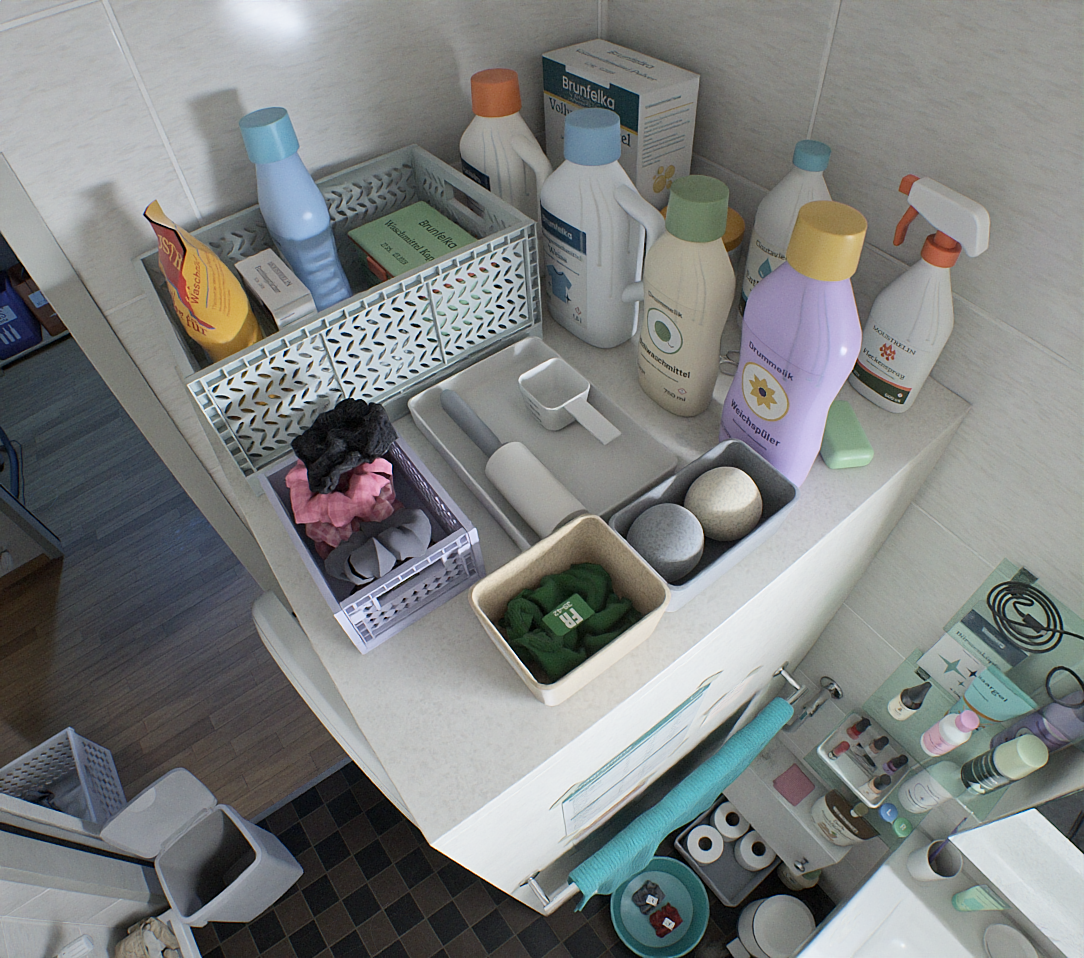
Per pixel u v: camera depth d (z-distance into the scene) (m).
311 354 0.598
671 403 0.691
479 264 0.656
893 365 0.652
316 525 0.557
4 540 2.497
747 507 0.559
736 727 1.343
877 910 1.123
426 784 0.477
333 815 2.038
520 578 0.544
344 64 0.689
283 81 0.661
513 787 0.478
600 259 0.672
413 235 0.749
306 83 0.677
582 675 0.483
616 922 1.740
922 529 0.856
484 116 0.705
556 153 0.890
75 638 2.457
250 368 0.565
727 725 1.184
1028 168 0.526
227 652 2.415
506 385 0.737
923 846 1.134
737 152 0.797
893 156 0.629
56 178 0.580
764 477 0.591
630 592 0.555
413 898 1.877
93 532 2.792
